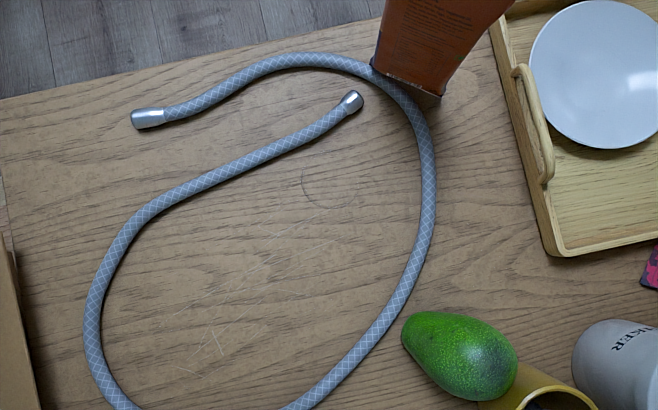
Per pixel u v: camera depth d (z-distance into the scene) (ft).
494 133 1.440
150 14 4.538
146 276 1.384
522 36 1.451
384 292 1.388
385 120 1.439
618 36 1.422
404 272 1.365
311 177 1.419
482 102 1.449
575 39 1.422
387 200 1.415
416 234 1.406
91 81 1.441
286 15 4.554
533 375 1.192
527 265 1.401
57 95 1.434
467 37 0.953
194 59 1.451
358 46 1.462
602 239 1.379
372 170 1.424
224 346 1.367
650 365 1.051
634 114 1.396
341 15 4.561
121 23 4.526
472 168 1.428
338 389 1.359
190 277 1.385
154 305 1.376
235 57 1.453
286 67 1.427
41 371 1.353
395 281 1.391
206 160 1.420
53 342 1.362
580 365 1.317
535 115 1.235
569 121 1.382
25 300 1.373
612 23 1.414
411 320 1.304
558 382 1.129
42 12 4.527
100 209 1.402
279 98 1.442
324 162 1.424
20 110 1.428
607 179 1.410
